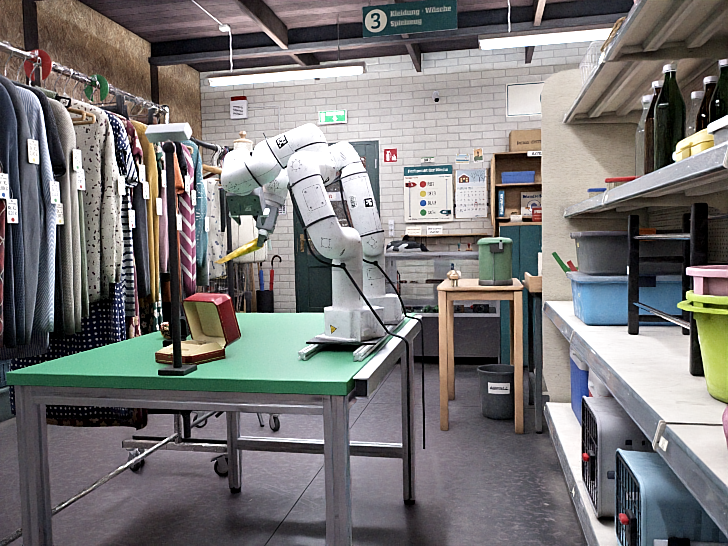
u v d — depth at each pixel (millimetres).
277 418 3162
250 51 5779
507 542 1950
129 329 1963
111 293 1893
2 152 1384
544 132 2879
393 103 6644
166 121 2526
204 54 5877
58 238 1584
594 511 1728
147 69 5987
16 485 2514
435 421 3287
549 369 2939
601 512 1669
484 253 3050
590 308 2034
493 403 3286
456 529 2045
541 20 5279
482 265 3066
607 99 2463
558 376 2932
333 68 5383
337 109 6776
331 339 1494
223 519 2158
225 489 2425
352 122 6752
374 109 6691
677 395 1120
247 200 1682
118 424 2022
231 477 2384
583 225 2868
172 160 1235
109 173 1799
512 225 4572
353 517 2152
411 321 2035
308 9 5272
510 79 6378
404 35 5395
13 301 1409
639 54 1848
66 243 1602
